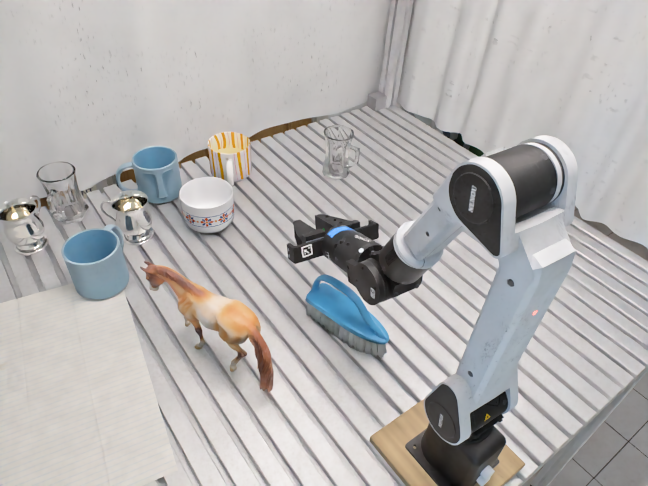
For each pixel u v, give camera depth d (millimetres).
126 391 731
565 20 992
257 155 1200
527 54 1064
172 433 701
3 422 687
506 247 409
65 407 708
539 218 427
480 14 1129
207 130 1182
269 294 898
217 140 1129
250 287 892
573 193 433
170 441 693
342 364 785
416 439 682
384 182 1148
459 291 913
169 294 886
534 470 678
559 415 740
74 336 796
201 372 761
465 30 1165
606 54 940
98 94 993
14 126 930
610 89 962
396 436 688
